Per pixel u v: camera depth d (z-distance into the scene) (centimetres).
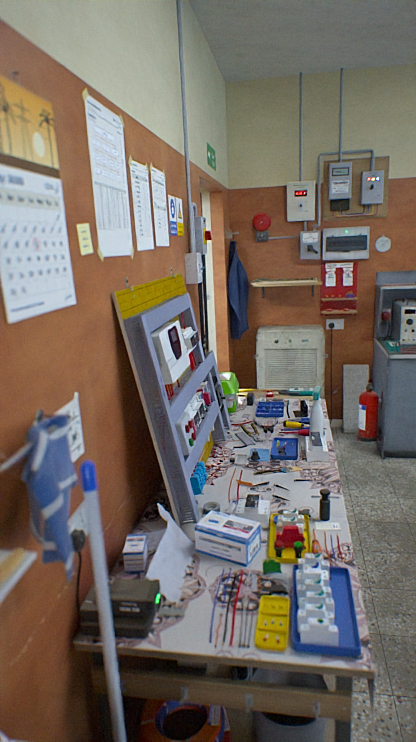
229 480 195.1
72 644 121.0
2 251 91.9
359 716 177.2
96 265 136.4
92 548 91.2
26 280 100.0
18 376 97.8
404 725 173.2
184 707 159.2
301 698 114.8
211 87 326.5
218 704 119.2
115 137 150.9
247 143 398.2
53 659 111.5
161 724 148.1
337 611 123.7
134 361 151.5
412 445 370.4
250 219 412.8
